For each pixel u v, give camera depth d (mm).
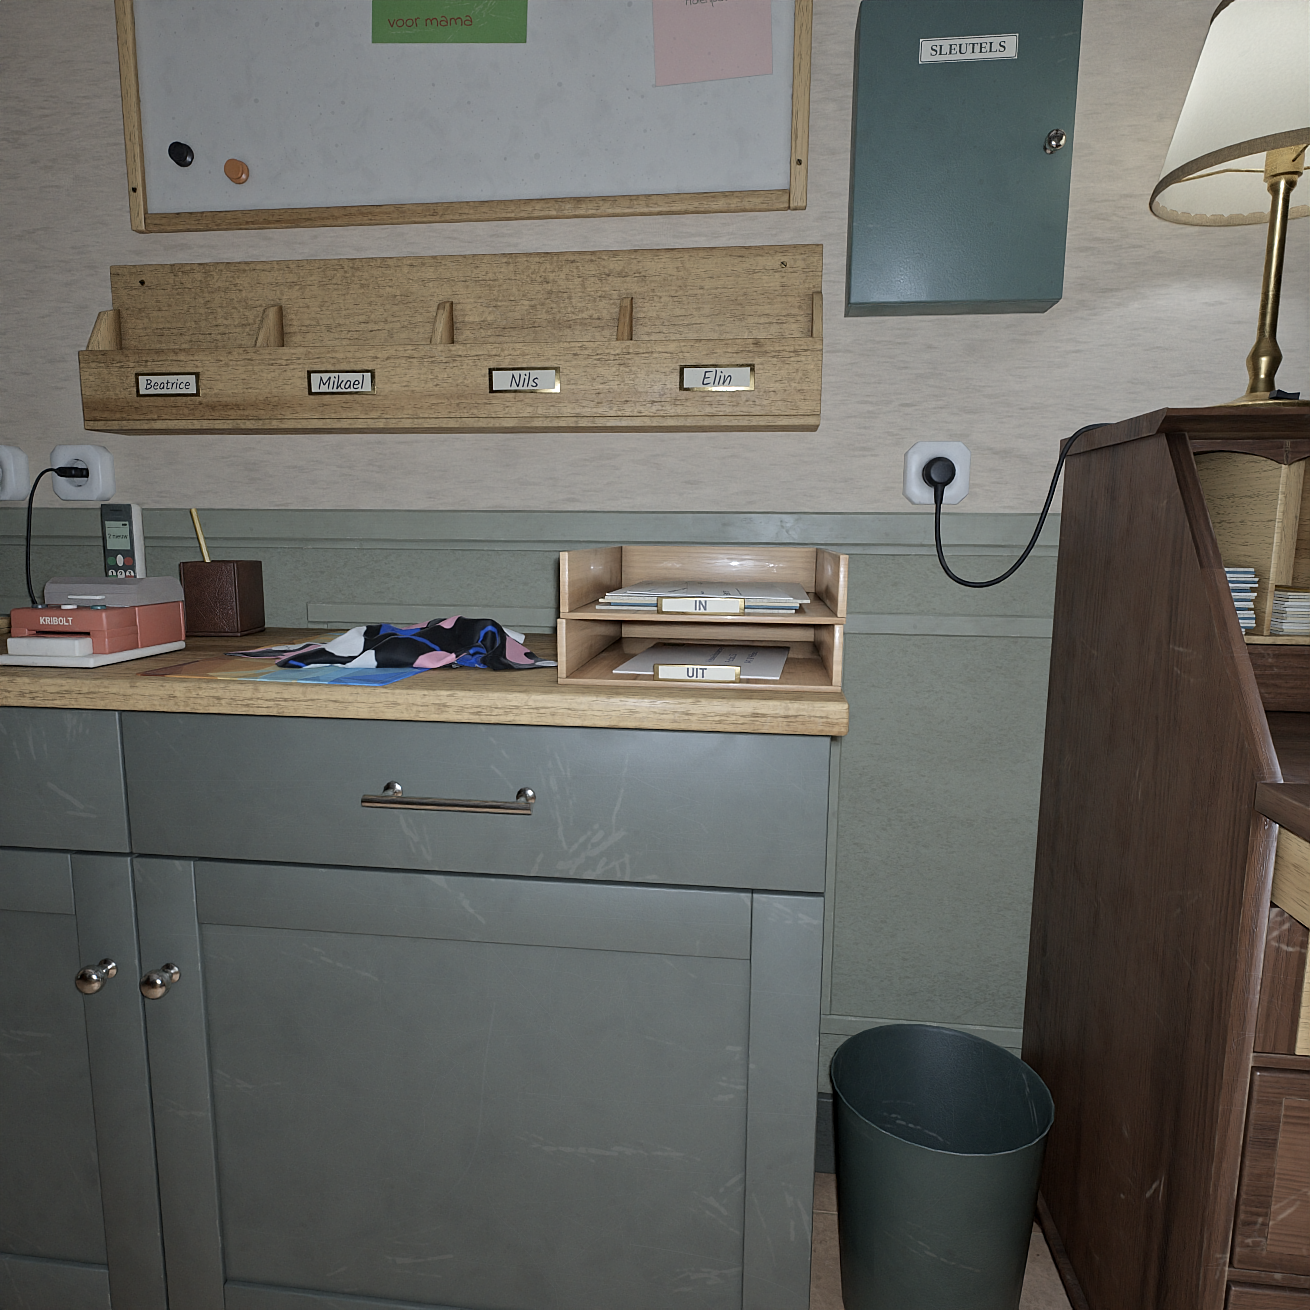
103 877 889
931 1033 1160
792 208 1139
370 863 850
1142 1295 843
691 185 1152
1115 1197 912
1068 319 1129
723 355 1106
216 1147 925
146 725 858
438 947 861
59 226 1276
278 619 1321
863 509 1194
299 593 1311
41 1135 952
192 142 1224
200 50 1205
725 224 1164
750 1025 825
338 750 837
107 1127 931
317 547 1289
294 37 1187
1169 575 827
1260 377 945
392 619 1292
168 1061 910
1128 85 1083
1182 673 796
